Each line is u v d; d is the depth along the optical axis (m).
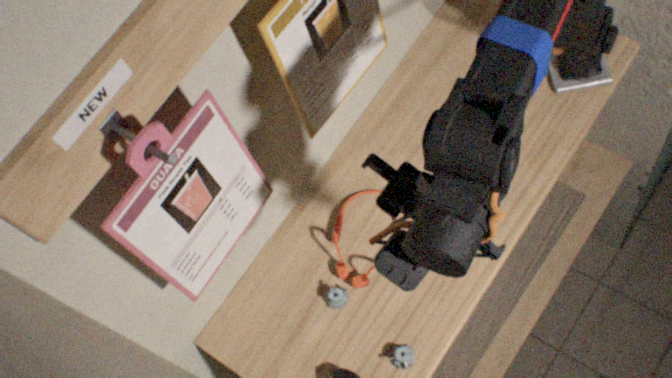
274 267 1.068
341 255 1.056
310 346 1.009
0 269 0.651
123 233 0.682
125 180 0.752
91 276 0.782
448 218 0.644
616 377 1.724
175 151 0.693
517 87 0.614
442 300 1.000
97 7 0.615
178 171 0.711
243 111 0.871
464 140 0.602
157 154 0.651
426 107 1.129
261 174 0.850
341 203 1.090
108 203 0.747
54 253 0.716
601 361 1.745
